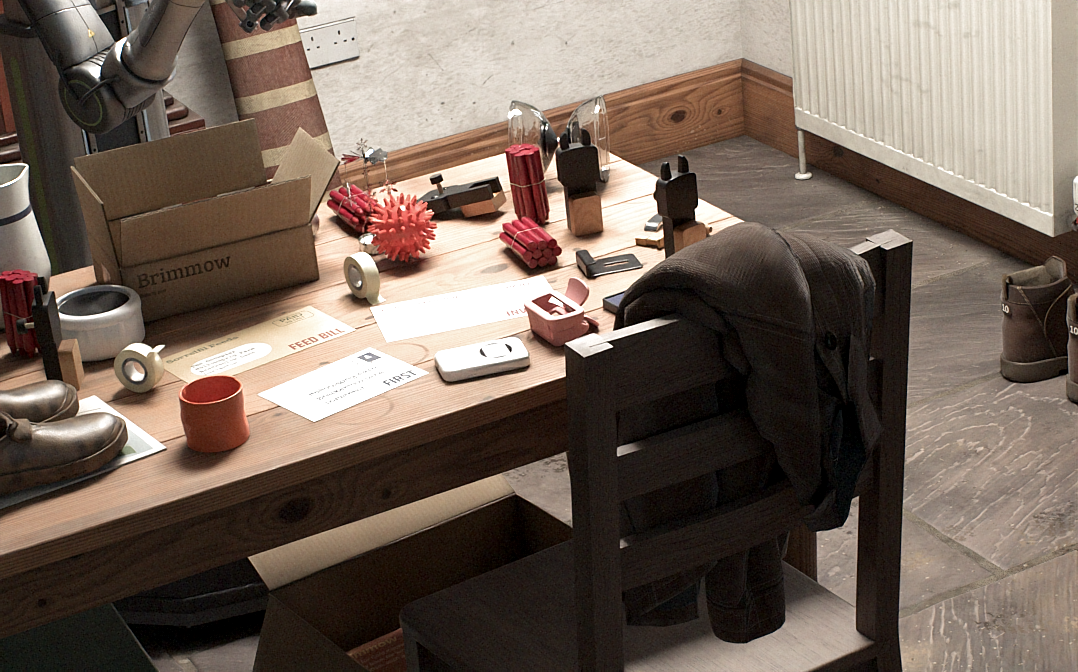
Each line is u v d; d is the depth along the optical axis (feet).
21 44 11.810
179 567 8.591
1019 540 12.360
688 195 9.692
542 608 9.268
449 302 9.627
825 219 16.658
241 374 9.199
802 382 7.645
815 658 8.742
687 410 7.976
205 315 9.771
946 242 16.078
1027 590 11.903
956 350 14.510
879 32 15.810
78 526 8.178
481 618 9.245
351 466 8.582
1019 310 13.827
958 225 16.187
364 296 9.732
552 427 9.162
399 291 9.799
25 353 9.597
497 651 9.011
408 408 8.773
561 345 9.149
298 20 16.400
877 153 16.231
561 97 17.588
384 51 16.785
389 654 11.109
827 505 7.870
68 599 8.422
